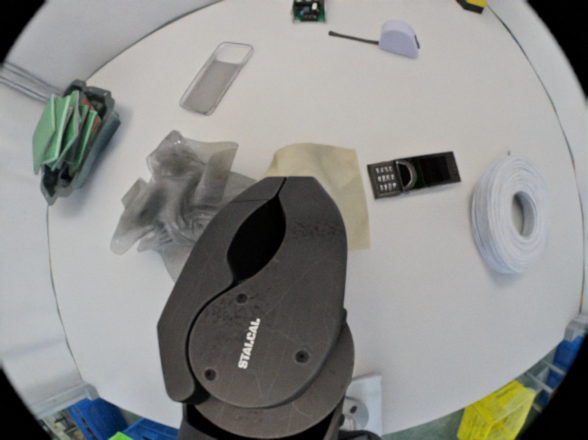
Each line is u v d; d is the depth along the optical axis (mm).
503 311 245
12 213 309
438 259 279
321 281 78
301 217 103
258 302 75
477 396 231
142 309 350
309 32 339
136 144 379
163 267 347
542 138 243
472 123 279
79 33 291
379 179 292
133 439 789
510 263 207
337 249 86
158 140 369
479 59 278
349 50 323
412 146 297
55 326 378
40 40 212
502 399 652
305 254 87
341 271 79
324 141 318
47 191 332
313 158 287
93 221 389
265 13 360
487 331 248
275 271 83
